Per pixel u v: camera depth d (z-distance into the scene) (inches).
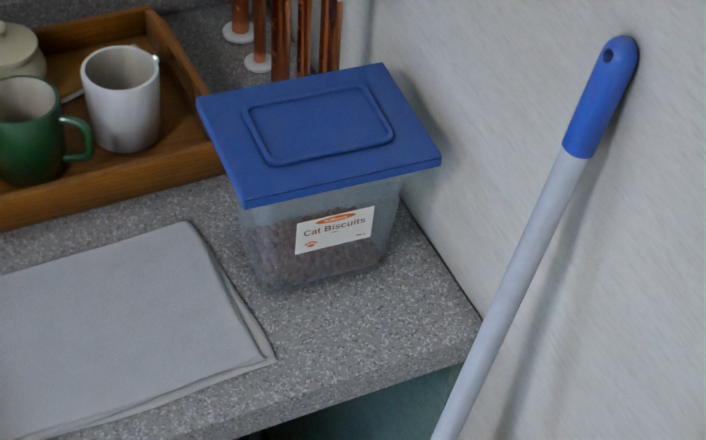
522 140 41.51
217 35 59.17
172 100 55.09
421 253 50.82
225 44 58.76
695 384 36.15
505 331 41.10
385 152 44.52
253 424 45.33
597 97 34.44
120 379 44.57
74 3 56.92
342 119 45.43
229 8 60.71
